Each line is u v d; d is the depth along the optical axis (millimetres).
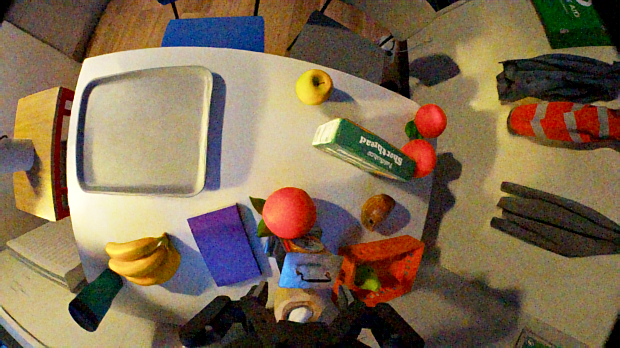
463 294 597
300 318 356
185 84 313
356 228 484
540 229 329
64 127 549
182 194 333
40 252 217
